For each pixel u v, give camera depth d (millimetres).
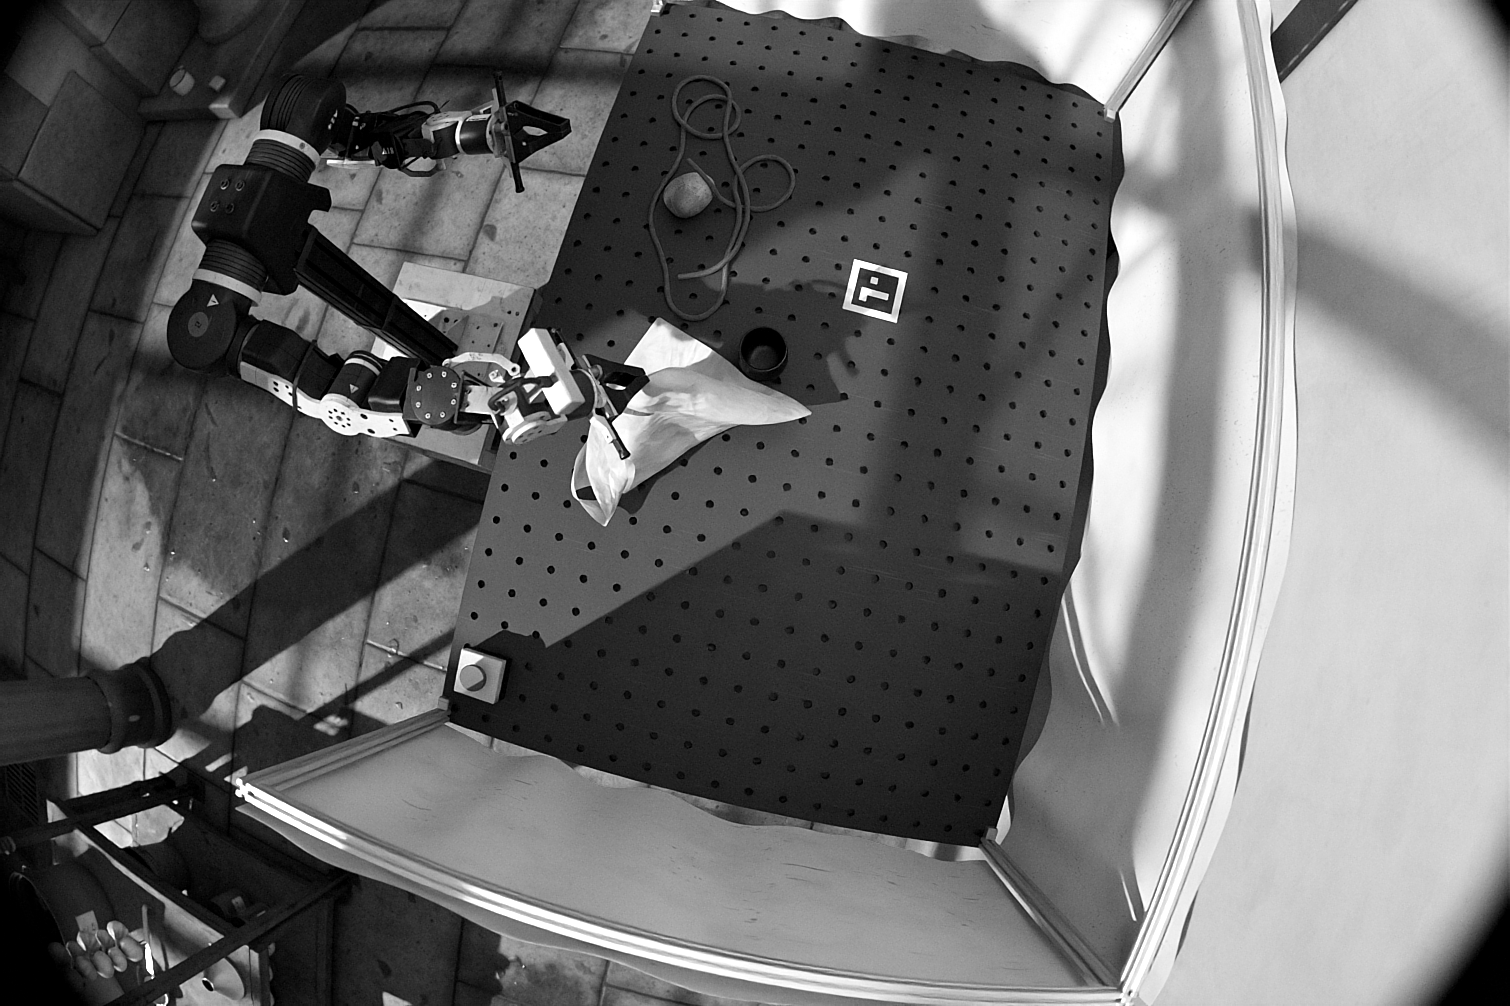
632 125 1294
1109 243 1359
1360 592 522
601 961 1759
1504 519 353
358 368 829
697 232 1264
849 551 1193
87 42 1593
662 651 1172
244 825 1792
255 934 1252
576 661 1170
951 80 1309
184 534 1914
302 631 1879
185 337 734
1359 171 582
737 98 1301
